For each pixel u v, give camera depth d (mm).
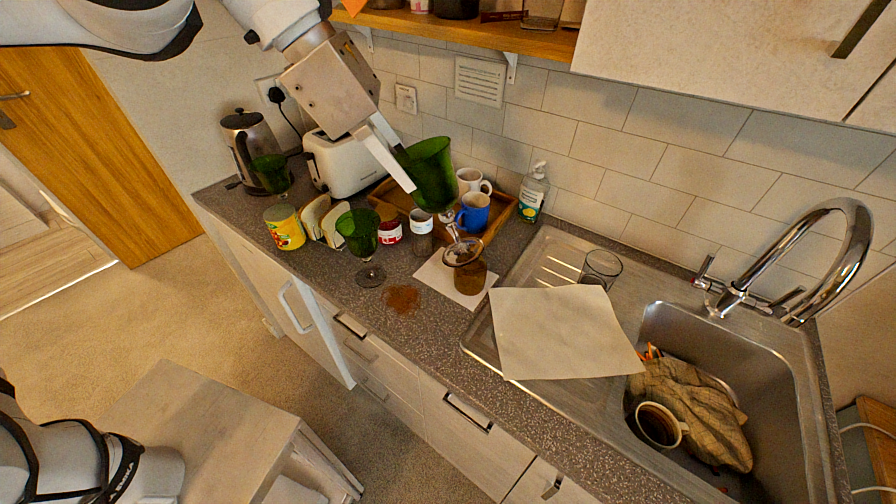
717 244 750
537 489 724
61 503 410
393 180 1101
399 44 955
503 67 807
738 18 339
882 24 290
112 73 782
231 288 1838
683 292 760
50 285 1835
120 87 803
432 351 643
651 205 788
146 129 875
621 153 761
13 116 1355
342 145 901
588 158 814
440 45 879
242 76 1017
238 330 1642
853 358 724
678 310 731
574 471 500
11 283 1841
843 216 596
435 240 883
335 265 809
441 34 626
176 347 1569
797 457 530
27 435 346
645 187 772
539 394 581
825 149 561
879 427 687
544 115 819
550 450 521
